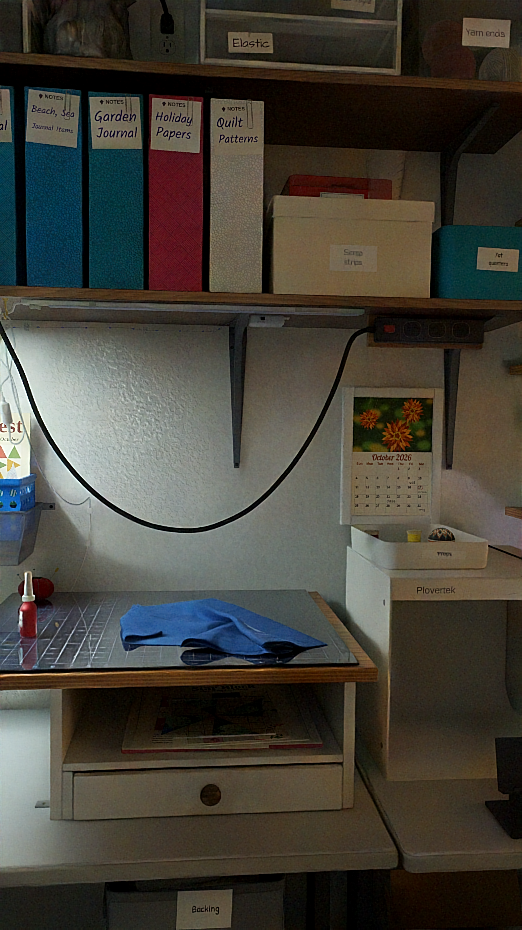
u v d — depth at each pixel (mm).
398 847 1089
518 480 1665
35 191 1258
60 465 1568
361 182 1412
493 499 1663
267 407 1602
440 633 1602
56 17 1271
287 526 1622
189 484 1596
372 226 1319
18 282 1283
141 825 1125
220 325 1576
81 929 1630
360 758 1360
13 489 1402
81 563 1584
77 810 1130
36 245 1263
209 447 1595
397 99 1350
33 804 1185
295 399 1607
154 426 1582
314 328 1602
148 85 1307
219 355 1586
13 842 1078
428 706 1574
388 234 1322
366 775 1298
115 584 1593
